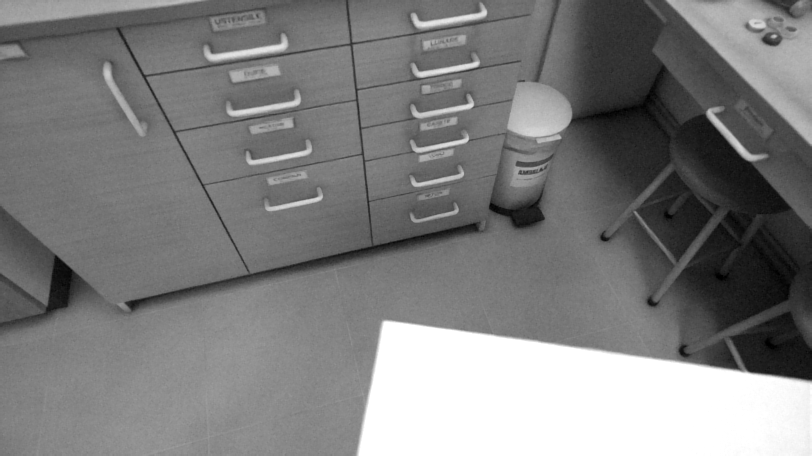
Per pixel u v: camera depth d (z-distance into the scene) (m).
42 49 0.785
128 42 0.809
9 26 0.726
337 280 1.519
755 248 1.594
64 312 1.456
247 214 1.221
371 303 1.476
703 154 1.176
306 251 1.417
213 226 1.224
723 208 1.177
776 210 1.116
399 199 1.337
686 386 0.463
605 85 1.812
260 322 1.441
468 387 0.460
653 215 1.665
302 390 1.332
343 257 1.565
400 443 0.433
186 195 1.115
